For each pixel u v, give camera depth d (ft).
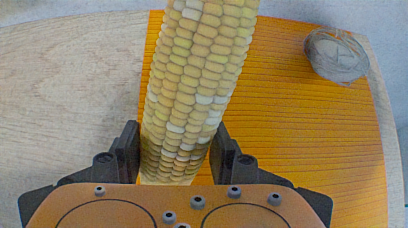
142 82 0.765
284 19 0.920
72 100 0.727
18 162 0.635
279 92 0.796
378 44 1.050
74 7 0.834
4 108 0.690
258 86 0.796
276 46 0.863
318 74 0.840
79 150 0.675
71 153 0.669
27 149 0.654
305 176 0.703
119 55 0.797
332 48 0.727
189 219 0.202
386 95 0.854
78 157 0.667
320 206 0.291
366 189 0.700
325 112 0.787
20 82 0.731
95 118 0.714
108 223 0.186
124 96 0.747
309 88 0.814
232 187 0.247
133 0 0.844
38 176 0.630
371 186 0.705
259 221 0.203
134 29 0.840
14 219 0.567
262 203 0.233
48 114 0.702
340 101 0.810
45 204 0.201
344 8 0.836
